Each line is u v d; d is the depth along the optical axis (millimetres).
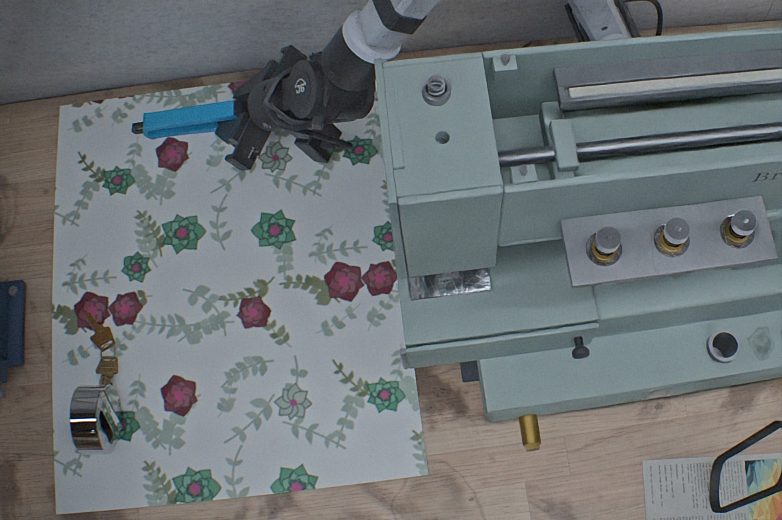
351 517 969
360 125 1139
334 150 1123
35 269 1035
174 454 973
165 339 1019
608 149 724
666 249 693
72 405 911
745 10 1226
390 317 1053
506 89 722
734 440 1036
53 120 1107
